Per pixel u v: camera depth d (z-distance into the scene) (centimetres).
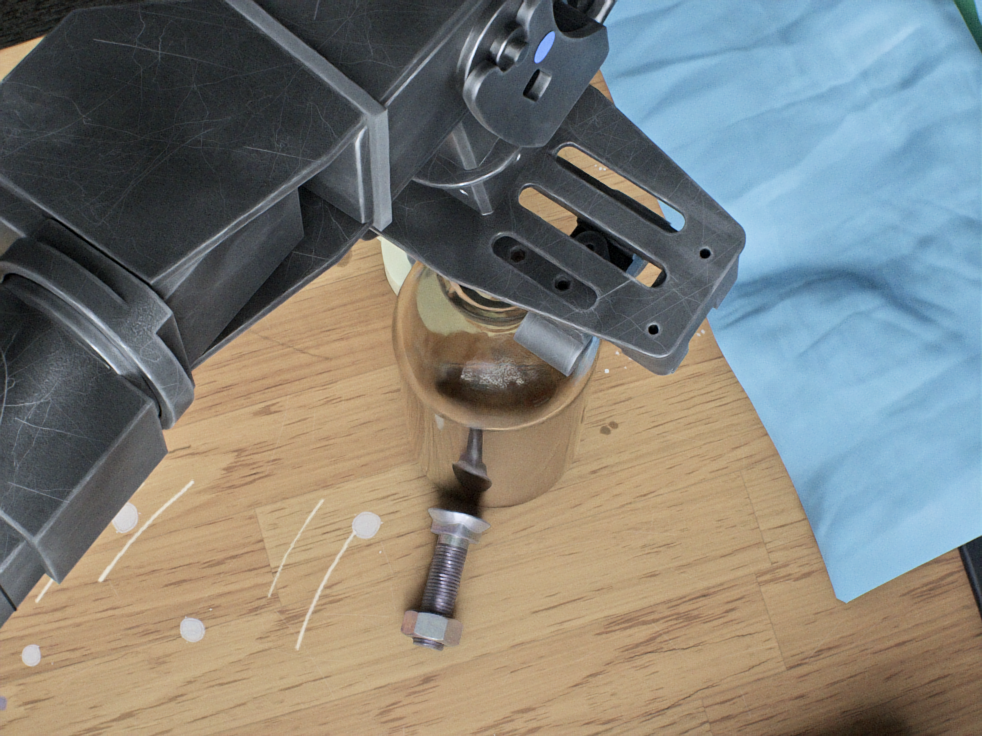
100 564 69.5
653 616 68.7
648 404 71.4
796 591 69.0
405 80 30.5
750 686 67.8
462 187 41.7
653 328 42.3
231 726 67.5
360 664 68.2
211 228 28.8
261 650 68.4
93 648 68.4
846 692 67.7
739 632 68.5
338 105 30.0
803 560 69.3
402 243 43.2
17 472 27.5
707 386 71.6
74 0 165.3
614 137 43.1
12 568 27.5
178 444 71.0
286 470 70.7
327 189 32.6
